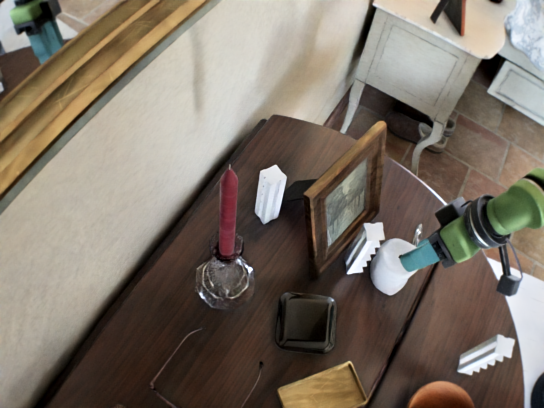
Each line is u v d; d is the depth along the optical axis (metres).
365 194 0.828
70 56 0.379
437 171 1.866
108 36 0.404
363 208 0.856
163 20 0.460
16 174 0.368
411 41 1.395
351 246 0.808
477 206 0.574
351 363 0.748
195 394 0.718
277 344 0.752
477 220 0.568
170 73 0.624
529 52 1.700
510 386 0.754
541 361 0.942
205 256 0.834
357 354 0.769
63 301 0.669
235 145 1.019
